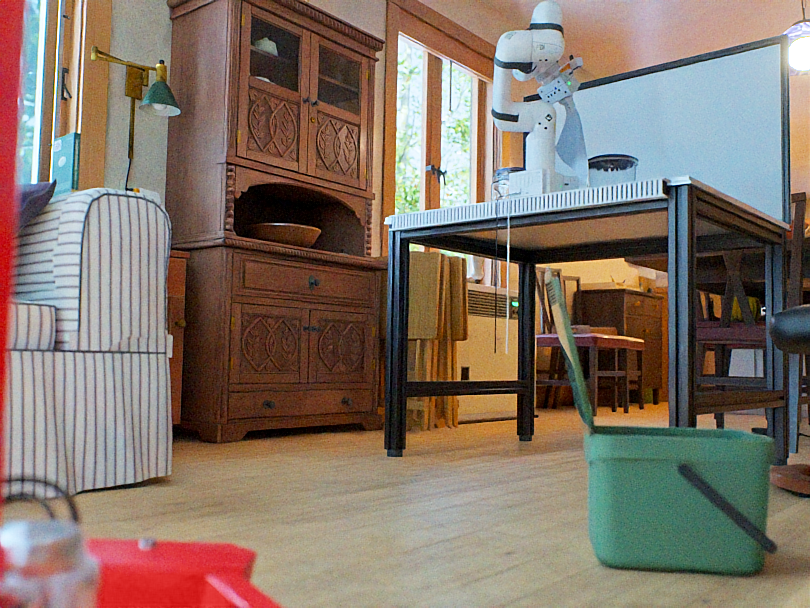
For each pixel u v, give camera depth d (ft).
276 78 10.392
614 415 14.615
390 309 7.827
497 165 15.790
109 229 5.603
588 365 17.722
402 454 7.761
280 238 9.884
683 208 5.926
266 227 9.835
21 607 1.505
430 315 10.423
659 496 3.592
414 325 10.575
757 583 3.457
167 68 9.823
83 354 5.433
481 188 15.934
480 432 10.554
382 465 7.068
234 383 8.804
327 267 9.987
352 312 10.331
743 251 9.549
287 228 9.835
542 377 16.904
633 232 8.115
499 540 4.192
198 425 8.784
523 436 9.505
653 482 3.597
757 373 15.574
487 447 8.725
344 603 3.057
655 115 8.845
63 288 5.489
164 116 9.772
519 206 6.751
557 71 7.550
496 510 5.033
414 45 14.474
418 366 10.538
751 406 6.877
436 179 14.734
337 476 6.353
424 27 13.967
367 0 12.793
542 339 14.922
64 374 5.306
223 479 6.079
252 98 9.287
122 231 5.672
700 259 10.141
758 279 10.082
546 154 7.058
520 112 7.089
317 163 10.093
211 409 8.718
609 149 9.193
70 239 5.476
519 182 7.012
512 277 16.057
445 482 6.152
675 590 3.324
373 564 3.649
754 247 7.964
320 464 7.052
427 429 10.528
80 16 8.947
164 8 9.812
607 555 3.637
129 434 5.595
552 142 7.097
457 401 11.016
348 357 10.282
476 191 15.861
